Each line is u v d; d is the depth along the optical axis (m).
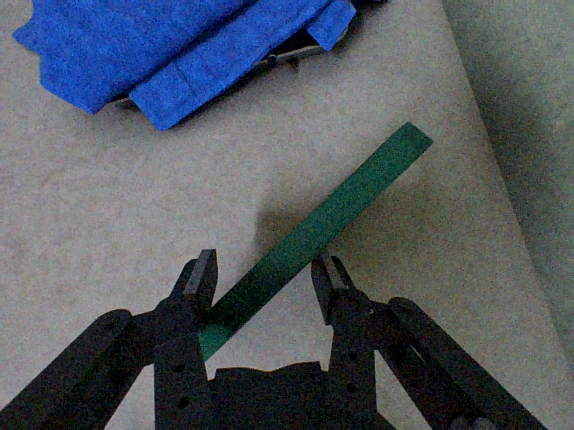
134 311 0.163
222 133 0.208
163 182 0.193
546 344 0.165
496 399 0.063
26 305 0.162
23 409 0.057
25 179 0.190
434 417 0.075
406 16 0.260
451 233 0.187
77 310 0.162
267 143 0.207
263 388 0.064
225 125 0.211
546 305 0.174
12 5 0.246
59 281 0.168
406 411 0.151
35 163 0.194
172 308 0.086
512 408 0.061
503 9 0.220
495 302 0.173
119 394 0.079
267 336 0.161
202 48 0.194
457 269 0.179
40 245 0.175
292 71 0.232
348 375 0.063
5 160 0.194
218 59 0.195
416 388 0.083
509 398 0.064
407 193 0.197
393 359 0.093
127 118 0.210
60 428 0.059
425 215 0.191
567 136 0.175
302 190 0.194
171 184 0.192
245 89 0.223
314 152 0.205
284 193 0.193
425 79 0.234
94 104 0.173
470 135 0.216
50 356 0.154
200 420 0.052
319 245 0.112
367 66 0.237
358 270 0.176
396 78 0.233
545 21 0.187
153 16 0.165
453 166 0.206
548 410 0.154
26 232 0.177
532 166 0.200
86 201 0.186
